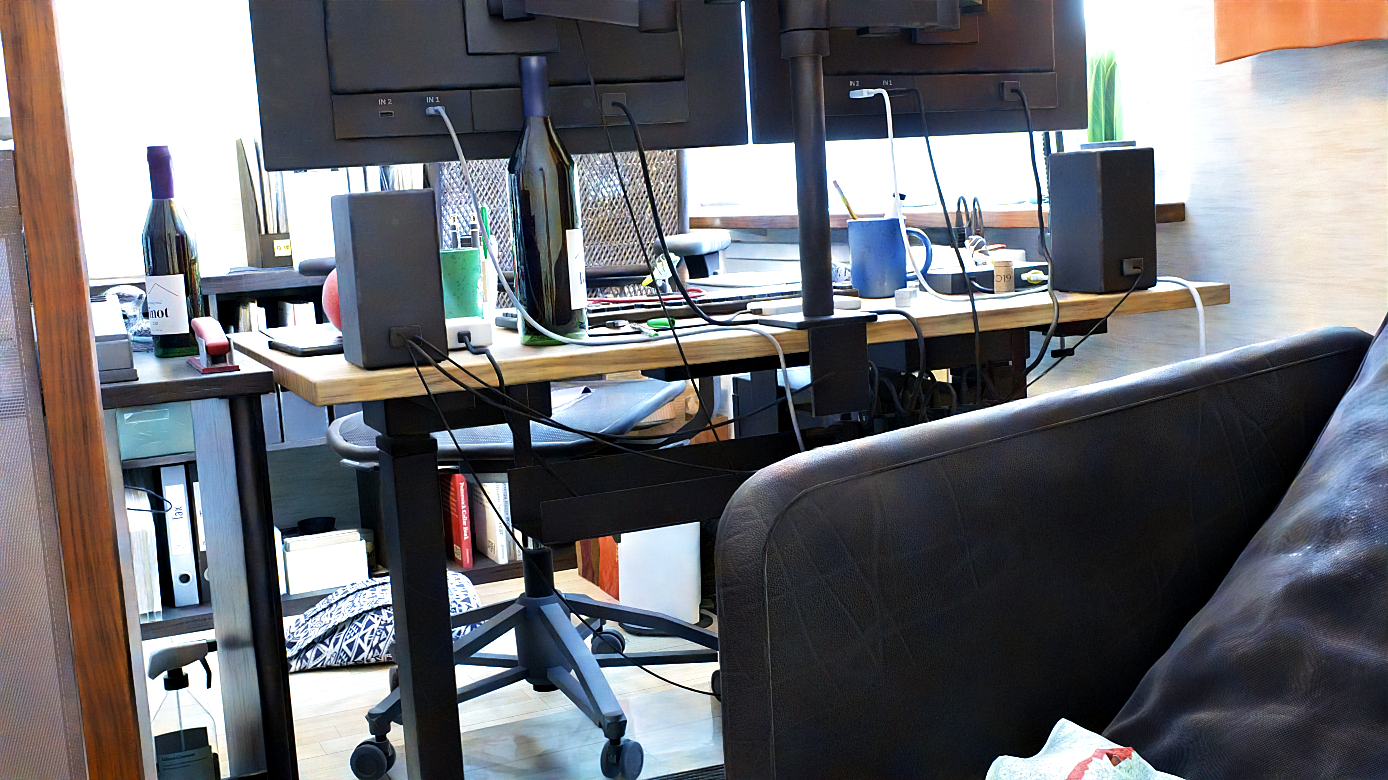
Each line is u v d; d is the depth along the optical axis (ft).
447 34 5.273
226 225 11.950
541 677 8.326
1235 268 6.634
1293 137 6.255
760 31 5.663
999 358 6.546
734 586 3.423
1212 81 6.638
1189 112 6.787
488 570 11.672
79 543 4.417
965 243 6.913
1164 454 3.925
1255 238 6.508
